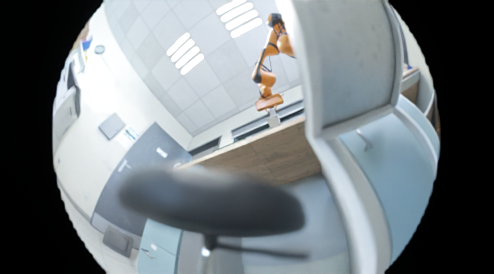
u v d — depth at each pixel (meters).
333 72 0.170
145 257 0.259
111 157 0.952
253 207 0.070
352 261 0.201
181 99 2.171
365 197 0.204
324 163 0.202
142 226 0.873
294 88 1.990
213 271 0.097
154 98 2.026
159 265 0.222
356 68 0.154
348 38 0.119
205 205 0.060
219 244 0.130
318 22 0.114
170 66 1.700
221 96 2.173
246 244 0.611
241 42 1.534
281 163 0.642
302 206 0.110
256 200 0.075
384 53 0.105
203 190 0.067
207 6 1.084
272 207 0.076
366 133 0.264
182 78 1.883
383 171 0.166
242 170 0.685
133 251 0.491
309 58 0.140
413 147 0.106
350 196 0.127
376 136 0.233
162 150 1.725
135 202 0.052
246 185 0.082
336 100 0.208
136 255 0.445
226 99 2.218
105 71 0.909
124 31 0.936
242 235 0.059
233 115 2.464
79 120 0.482
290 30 0.136
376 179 0.171
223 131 2.159
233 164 0.642
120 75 1.251
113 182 0.790
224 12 1.184
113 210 0.627
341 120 0.243
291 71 1.836
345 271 0.195
